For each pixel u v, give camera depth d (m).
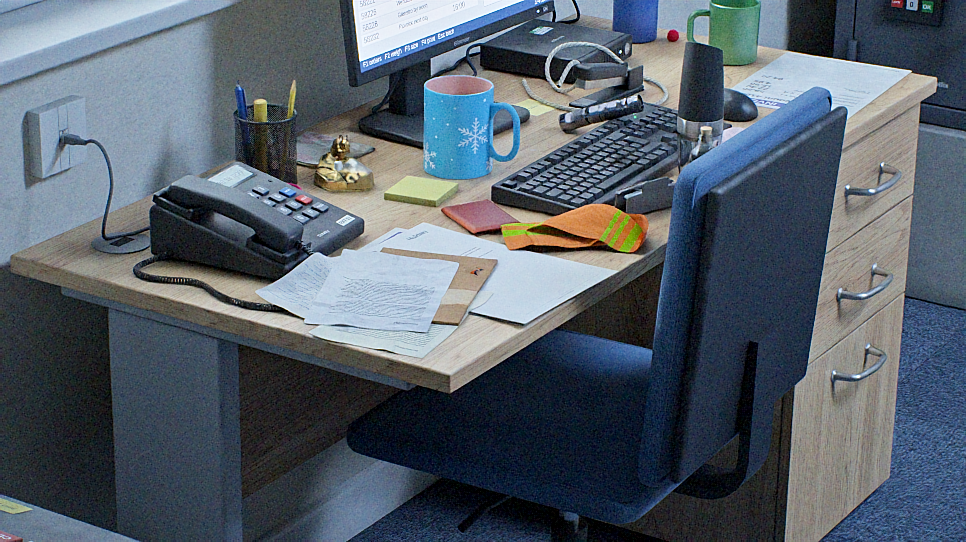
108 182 3.247
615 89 3.725
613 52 3.848
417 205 3.254
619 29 3.994
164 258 3.031
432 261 3.032
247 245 2.989
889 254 3.879
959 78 4.761
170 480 3.087
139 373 3.059
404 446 3.211
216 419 3.011
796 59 3.918
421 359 2.774
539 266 3.041
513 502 4.046
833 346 3.761
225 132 3.444
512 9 3.609
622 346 3.510
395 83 3.483
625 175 3.316
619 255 3.091
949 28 4.741
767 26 4.913
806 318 3.293
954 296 4.874
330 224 3.096
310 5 3.555
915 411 4.421
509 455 3.163
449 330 2.852
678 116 3.318
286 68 3.537
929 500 4.088
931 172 4.819
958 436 4.324
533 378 3.398
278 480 3.744
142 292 2.958
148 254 3.071
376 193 3.296
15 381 3.171
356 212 3.225
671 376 2.998
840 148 3.218
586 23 4.104
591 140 3.438
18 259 3.057
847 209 3.689
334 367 2.874
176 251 3.037
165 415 3.057
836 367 3.786
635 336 3.788
